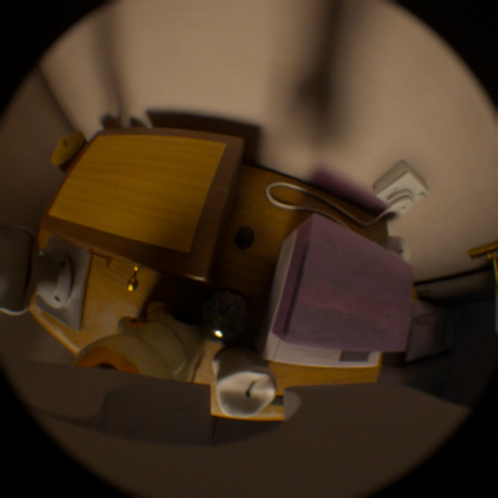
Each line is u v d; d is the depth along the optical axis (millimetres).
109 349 68
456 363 541
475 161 89
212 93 186
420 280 693
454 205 191
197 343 161
